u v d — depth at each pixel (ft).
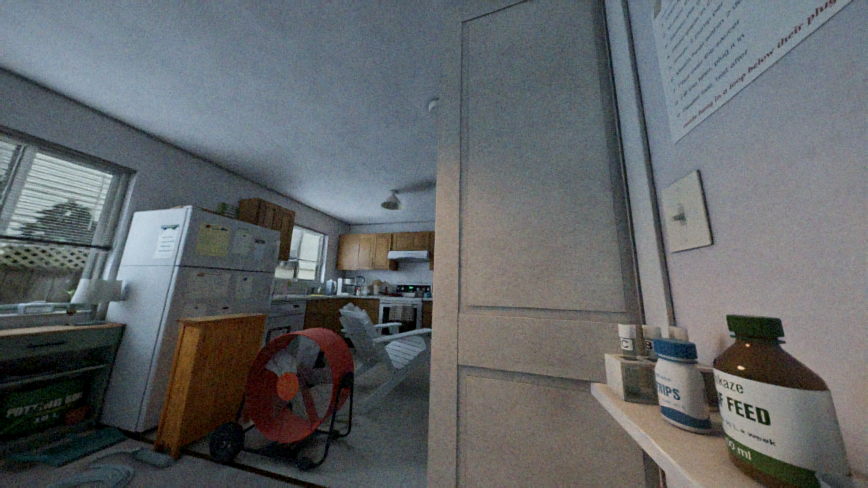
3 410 4.363
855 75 0.589
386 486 3.821
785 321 0.738
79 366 4.981
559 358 1.510
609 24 1.727
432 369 1.753
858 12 0.583
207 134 6.536
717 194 0.955
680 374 0.773
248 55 4.246
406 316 11.273
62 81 4.901
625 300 1.466
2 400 4.410
